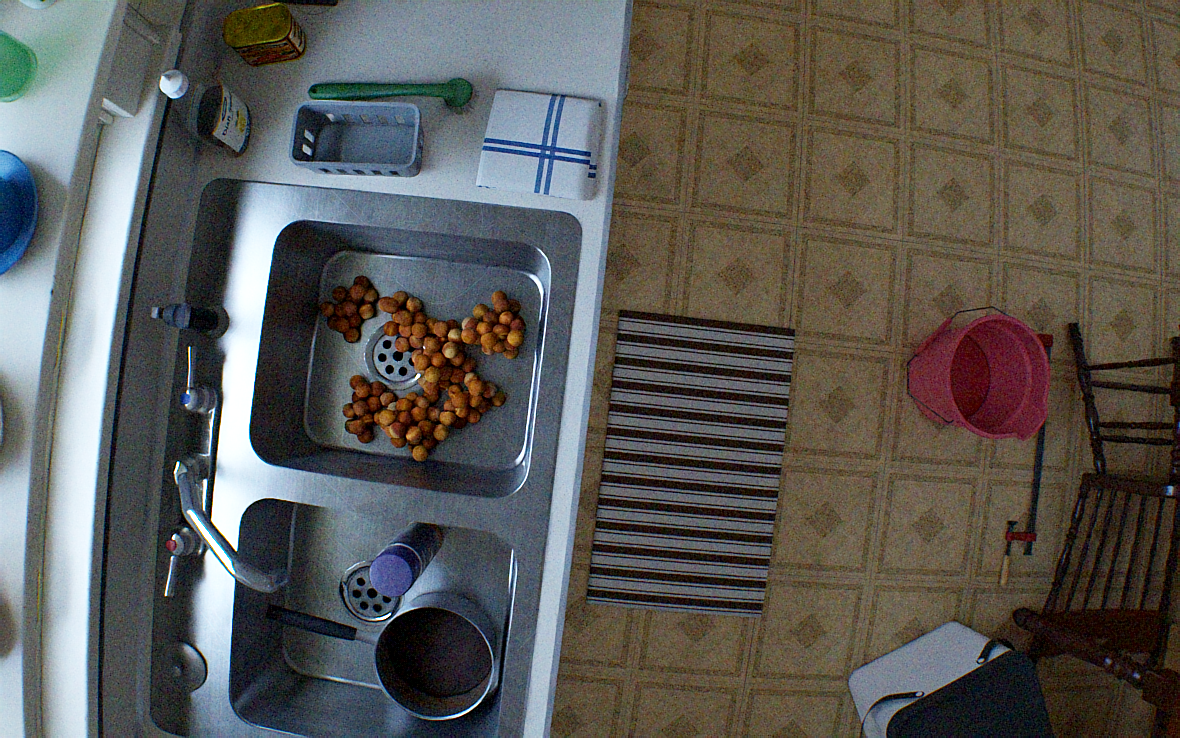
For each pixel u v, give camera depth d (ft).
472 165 3.406
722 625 6.038
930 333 6.274
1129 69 6.524
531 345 3.939
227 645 3.172
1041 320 6.269
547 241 3.351
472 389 3.688
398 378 3.941
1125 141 6.442
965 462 6.147
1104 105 6.483
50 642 2.625
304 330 3.835
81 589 2.650
